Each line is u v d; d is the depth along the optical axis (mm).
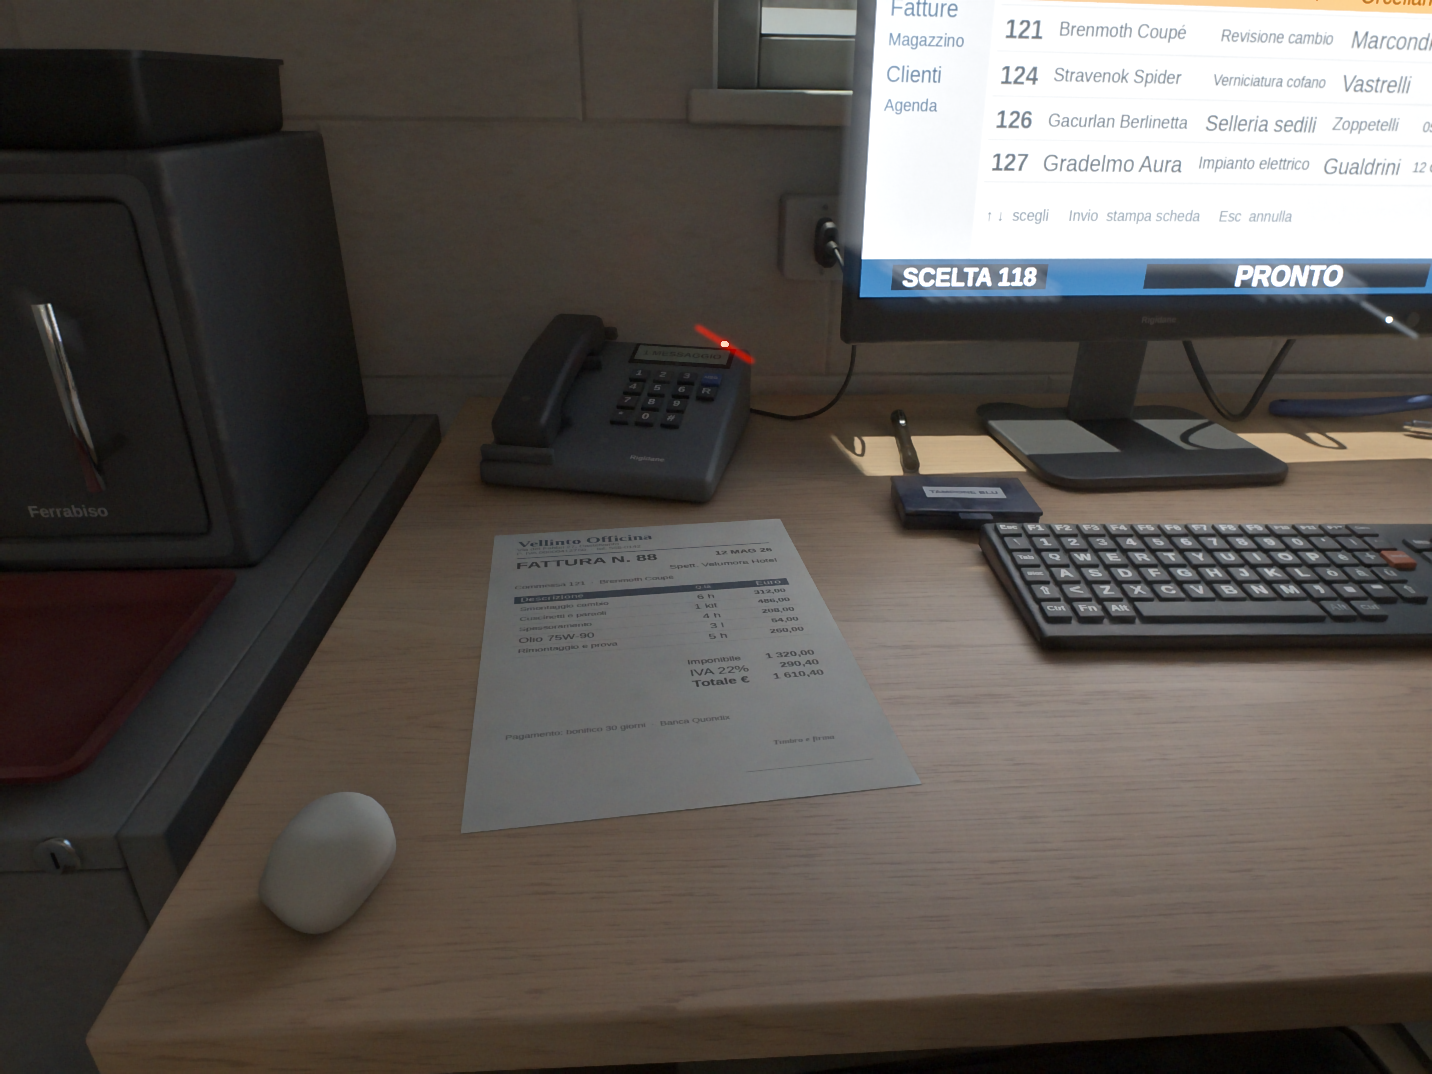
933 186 711
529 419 717
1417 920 362
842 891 372
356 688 493
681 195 908
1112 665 521
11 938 456
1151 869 385
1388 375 1041
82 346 589
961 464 798
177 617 601
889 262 729
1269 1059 599
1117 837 401
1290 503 731
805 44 967
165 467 628
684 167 897
